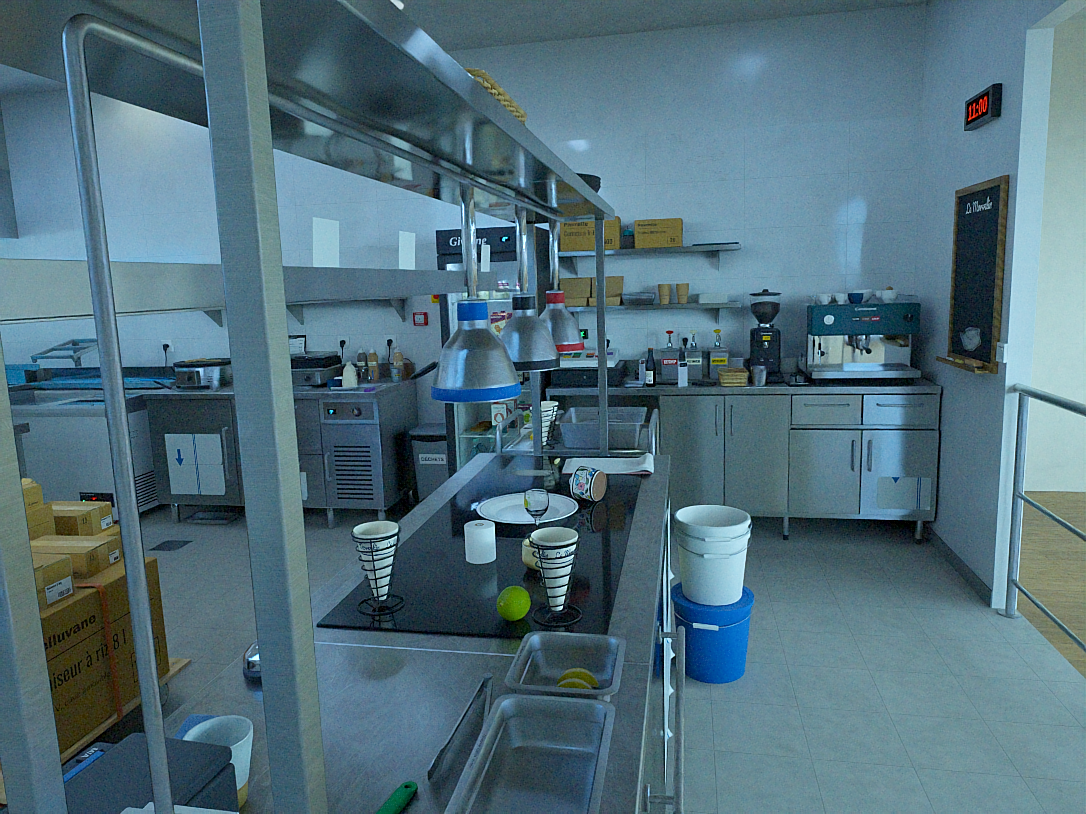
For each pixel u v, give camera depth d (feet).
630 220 15.768
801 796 7.283
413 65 2.285
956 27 12.511
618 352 15.527
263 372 1.666
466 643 4.331
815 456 13.768
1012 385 10.636
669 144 15.384
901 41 14.295
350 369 15.270
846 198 14.895
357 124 3.079
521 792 3.044
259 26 1.626
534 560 5.238
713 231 15.479
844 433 13.606
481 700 3.732
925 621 10.807
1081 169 15.737
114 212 18.080
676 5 13.764
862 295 13.696
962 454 12.324
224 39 1.565
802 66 14.692
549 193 5.718
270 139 1.668
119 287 2.913
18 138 18.288
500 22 14.336
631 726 3.471
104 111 17.734
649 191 15.603
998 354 10.774
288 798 1.830
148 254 18.076
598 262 8.451
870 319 13.515
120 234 18.140
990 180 10.943
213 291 3.492
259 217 1.623
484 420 16.865
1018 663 9.576
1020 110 10.132
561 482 7.666
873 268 14.996
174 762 2.635
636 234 15.021
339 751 3.360
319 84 2.460
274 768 1.824
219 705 3.770
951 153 12.774
